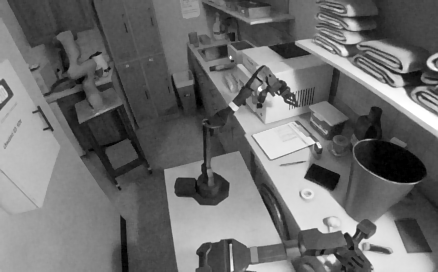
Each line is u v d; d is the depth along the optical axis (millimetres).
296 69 1206
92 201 1497
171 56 2944
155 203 2150
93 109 1842
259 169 1343
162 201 2160
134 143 2529
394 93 629
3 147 612
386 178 824
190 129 2955
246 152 1582
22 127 735
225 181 1292
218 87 1842
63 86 2256
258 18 1528
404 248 717
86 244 1213
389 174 807
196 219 1139
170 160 2573
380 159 812
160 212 2067
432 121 511
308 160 1139
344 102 1303
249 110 1549
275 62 1301
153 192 2255
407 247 712
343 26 802
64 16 2038
